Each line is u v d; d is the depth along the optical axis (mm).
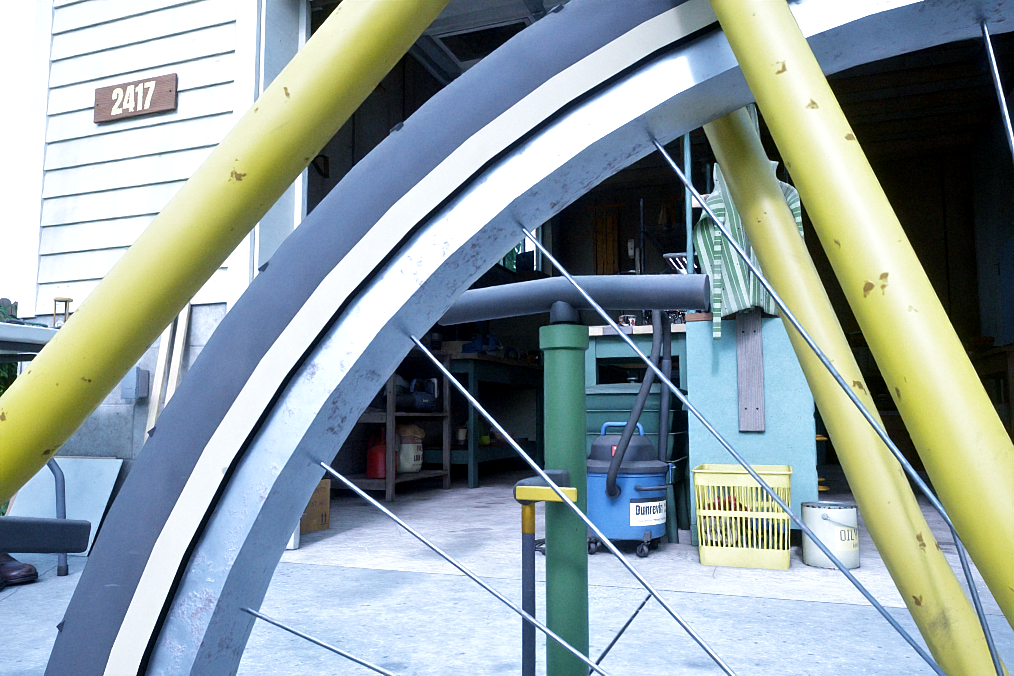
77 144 3036
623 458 2610
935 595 239
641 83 251
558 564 616
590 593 2059
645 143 260
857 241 176
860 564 2446
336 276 254
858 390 261
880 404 7943
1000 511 151
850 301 179
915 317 166
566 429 625
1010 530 149
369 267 254
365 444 4925
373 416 4380
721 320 2852
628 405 2985
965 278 8177
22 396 312
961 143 8022
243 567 251
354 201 258
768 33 197
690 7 244
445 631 1699
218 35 2834
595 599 1991
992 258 7517
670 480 2638
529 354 6608
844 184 179
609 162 261
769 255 281
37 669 1452
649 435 2936
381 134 5482
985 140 7600
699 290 592
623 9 248
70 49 3092
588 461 2682
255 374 252
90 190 2978
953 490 157
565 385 628
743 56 204
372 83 317
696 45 249
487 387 6064
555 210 272
